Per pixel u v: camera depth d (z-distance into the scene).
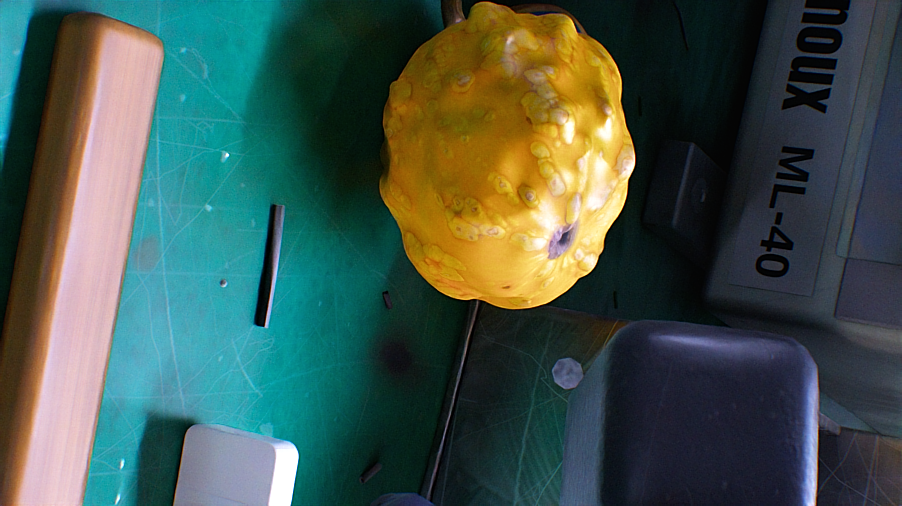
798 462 0.100
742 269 0.558
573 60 0.382
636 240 0.552
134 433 0.348
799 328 0.549
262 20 0.366
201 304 0.361
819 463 0.542
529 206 0.365
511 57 0.373
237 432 0.356
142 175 0.322
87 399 0.315
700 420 0.100
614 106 0.378
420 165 0.376
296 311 0.391
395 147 0.381
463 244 0.370
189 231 0.354
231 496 0.353
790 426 0.101
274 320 0.384
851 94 0.556
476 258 0.371
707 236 0.568
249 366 0.379
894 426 0.731
